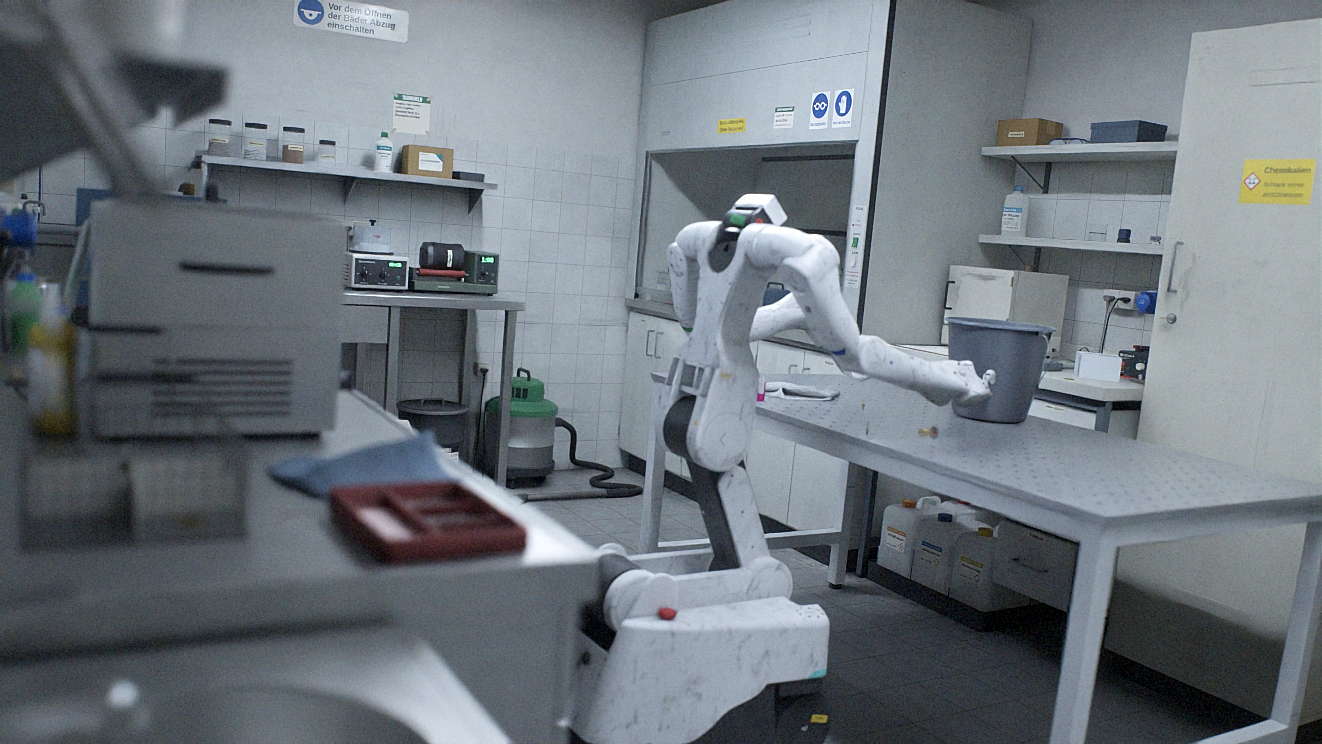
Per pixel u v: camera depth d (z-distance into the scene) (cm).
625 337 547.7
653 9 525.5
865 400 315.4
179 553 95.2
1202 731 286.4
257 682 79.2
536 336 522.6
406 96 471.6
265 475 125.7
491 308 442.8
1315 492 229.2
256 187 446.3
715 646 234.2
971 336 288.5
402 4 464.1
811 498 413.5
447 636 99.4
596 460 550.8
